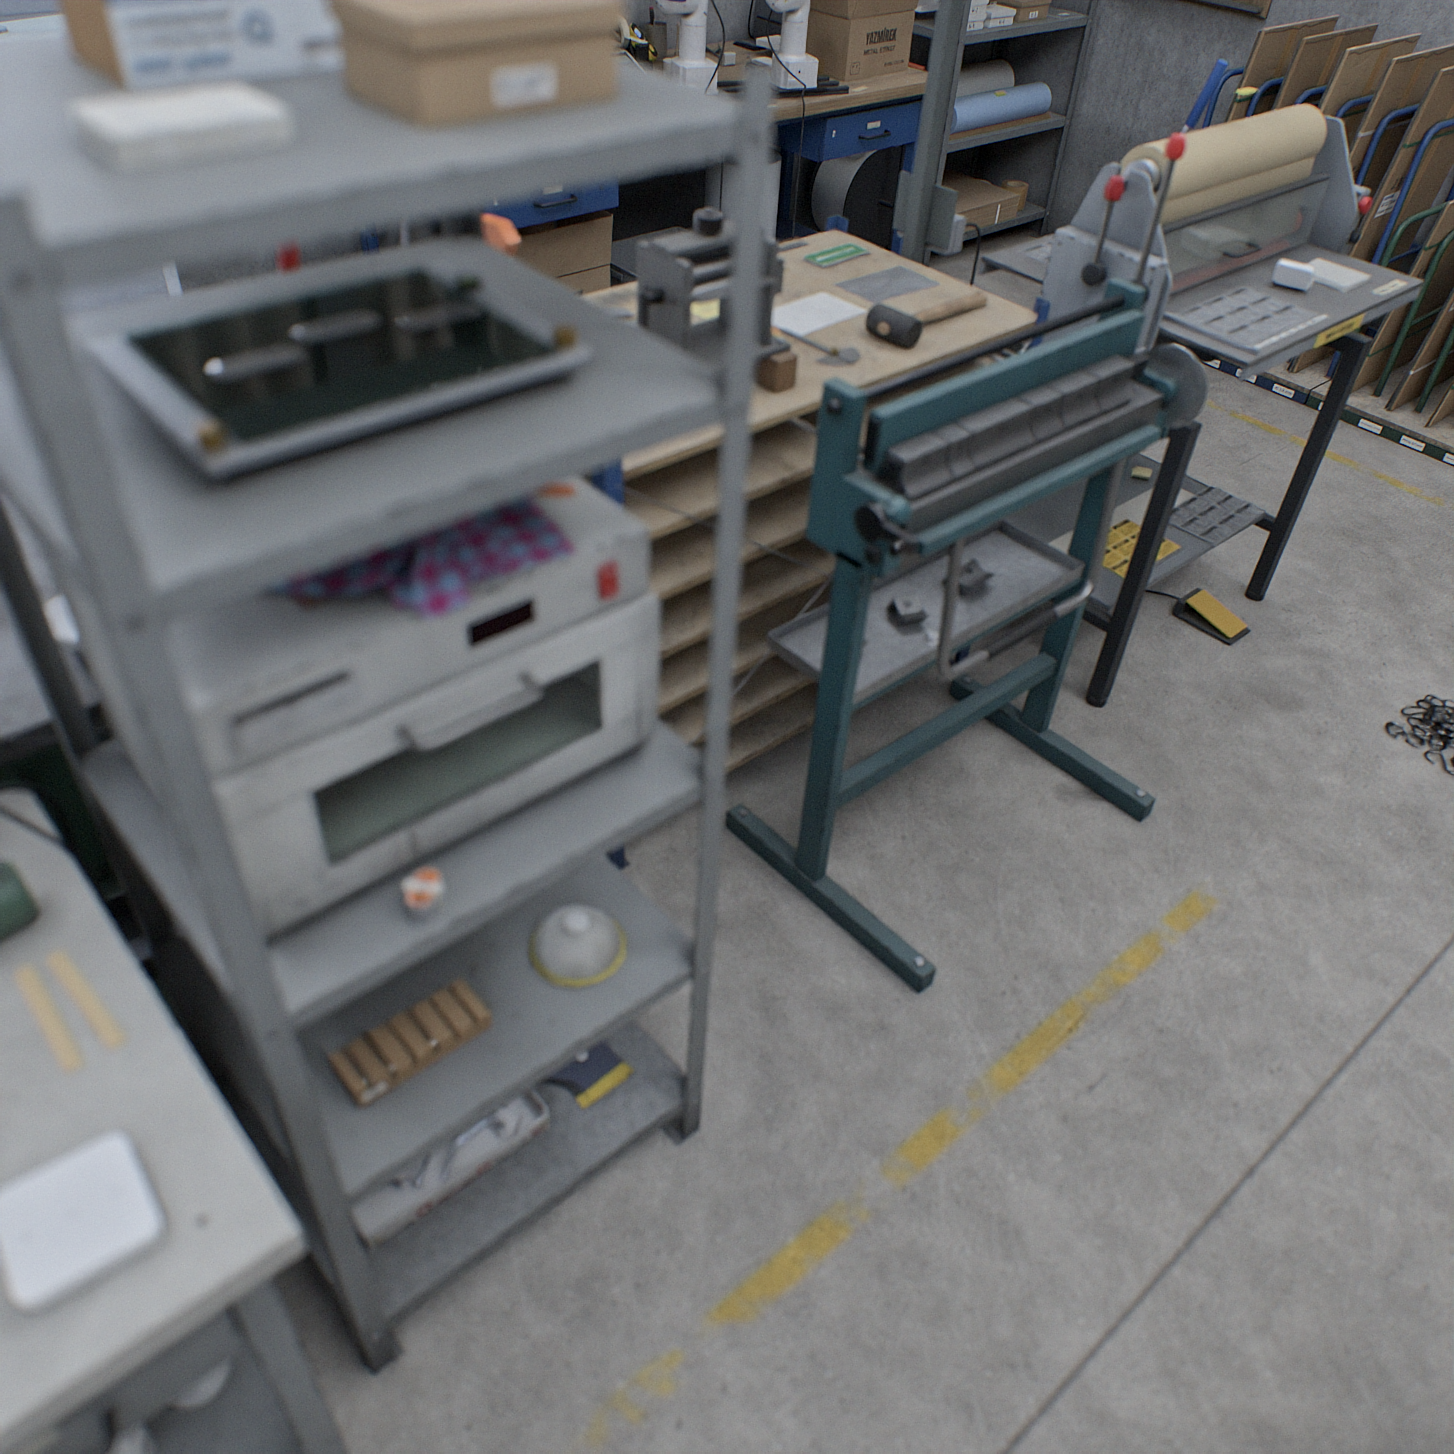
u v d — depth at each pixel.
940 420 1.855
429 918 1.251
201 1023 1.564
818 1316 1.774
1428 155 3.912
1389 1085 2.131
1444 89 3.683
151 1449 1.401
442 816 1.264
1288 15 4.347
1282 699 2.957
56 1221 0.998
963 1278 1.828
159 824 1.341
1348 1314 1.819
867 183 4.656
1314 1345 1.781
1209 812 2.637
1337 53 4.032
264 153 0.819
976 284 4.951
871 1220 1.890
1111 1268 1.853
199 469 0.962
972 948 2.313
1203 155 2.371
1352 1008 2.254
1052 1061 2.130
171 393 0.985
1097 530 2.380
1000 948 2.317
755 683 2.494
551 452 1.014
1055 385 1.999
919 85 4.001
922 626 2.284
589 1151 1.823
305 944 1.227
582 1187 1.905
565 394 1.097
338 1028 1.570
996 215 5.153
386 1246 1.697
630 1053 1.957
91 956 1.226
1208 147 2.384
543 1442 1.627
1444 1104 2.107
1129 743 2.799
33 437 0.748
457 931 1.273
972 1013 2.198
